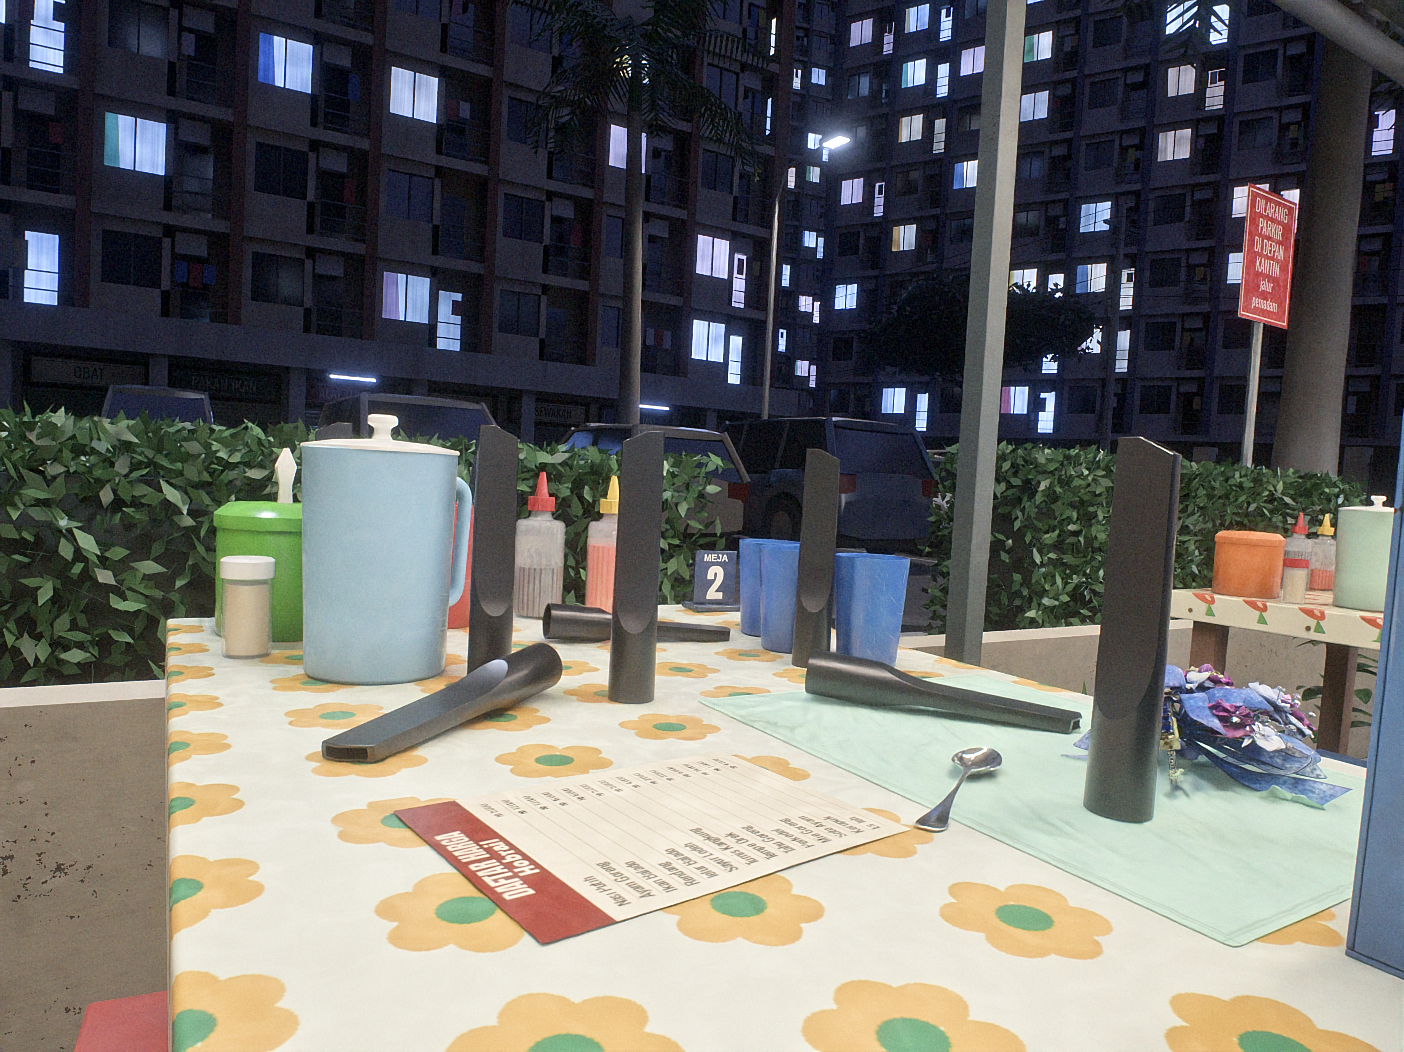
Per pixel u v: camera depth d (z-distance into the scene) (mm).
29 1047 1260
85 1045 682
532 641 906
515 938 328
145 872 1321
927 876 400
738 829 440
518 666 643
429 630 714
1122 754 476
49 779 1250
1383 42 3194
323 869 374
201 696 630
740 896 371
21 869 1240
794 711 678
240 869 369
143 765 1309
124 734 1293
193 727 558
